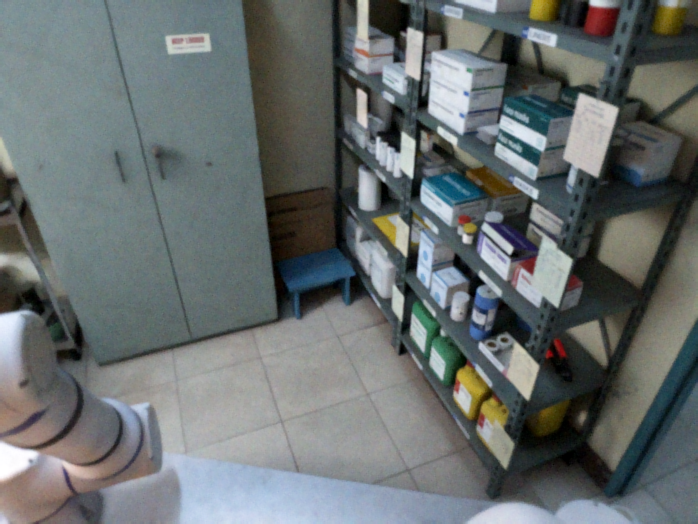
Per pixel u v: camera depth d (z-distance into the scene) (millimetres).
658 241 1395
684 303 1358
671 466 1916
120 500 1188
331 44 2384
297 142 2594
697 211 1266
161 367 2362
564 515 874
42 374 570
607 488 1807
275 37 2271
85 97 1709
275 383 2281
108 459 927
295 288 2499
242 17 1759
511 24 1191
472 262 1600
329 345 2482
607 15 1007
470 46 2021
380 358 2408
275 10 2209
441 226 1775
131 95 1761
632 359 1574
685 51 974
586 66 1499
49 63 1615
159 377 2310
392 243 2335
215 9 1713
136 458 1000
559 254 1180
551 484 1863
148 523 1143
